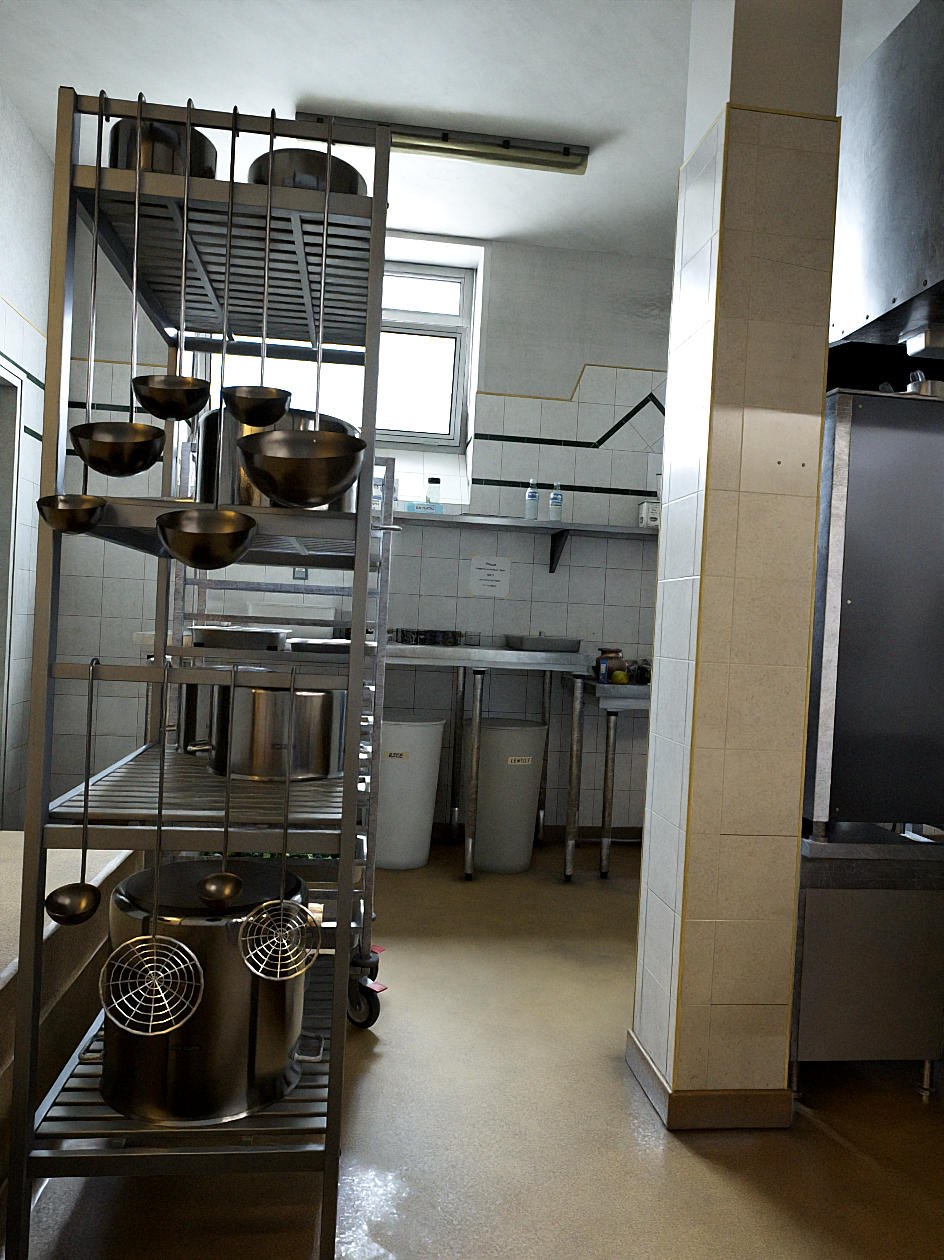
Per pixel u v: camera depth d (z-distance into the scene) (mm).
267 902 1458
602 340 4801
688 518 2165
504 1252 1641
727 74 2080
